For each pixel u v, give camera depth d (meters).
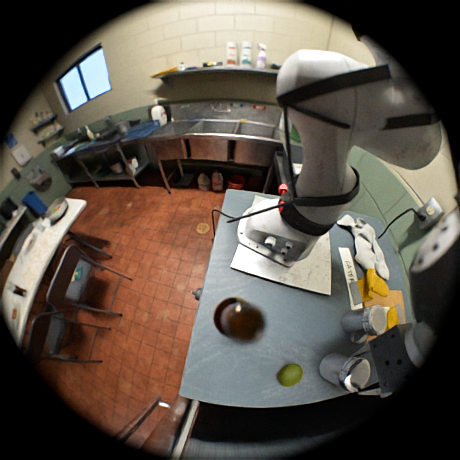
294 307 0.275
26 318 0.292
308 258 0.334
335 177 0.150
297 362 0.201
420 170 0.231
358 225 0.383
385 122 0.070
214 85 1.181
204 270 1.340
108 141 1.344
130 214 1.750
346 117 0.091
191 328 1.022
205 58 0.903
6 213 0.678
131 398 0.555
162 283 1.244
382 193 0.459
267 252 0.335
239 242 0.357
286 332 0.243
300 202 0.216
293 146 0.966
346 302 0.268
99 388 0.524
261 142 1.113
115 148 1.428
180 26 0.552
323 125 0.112
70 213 0.807
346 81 0.063
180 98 1.335
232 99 1.309
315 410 0.140
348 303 0.265
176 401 0.178
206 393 0.168
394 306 0.226
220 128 1.567
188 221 1.685
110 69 0.848
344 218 0.398
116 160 1.989
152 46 0.719
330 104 0.090
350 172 0.155
